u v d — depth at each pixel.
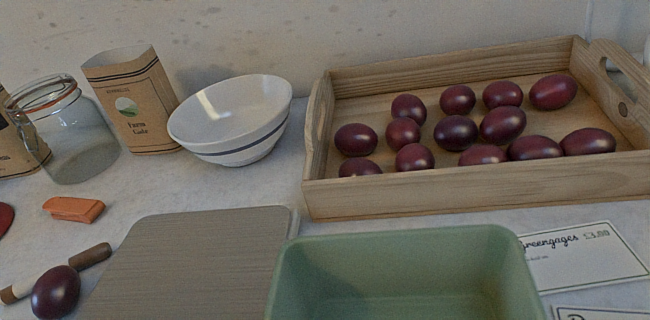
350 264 0.269
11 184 0.629
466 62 0.556
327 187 0.393
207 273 0.366
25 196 0.592
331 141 0.530
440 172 0.371
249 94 0.604
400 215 0.408
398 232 0.255
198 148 0.479
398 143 0.457
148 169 0.581
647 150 0.339
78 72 0.675
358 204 0.403
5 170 0.630
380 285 0.275
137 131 0.584
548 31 0.558
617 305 0.298
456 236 0.248
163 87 0.567
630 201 0.368
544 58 0.541
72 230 0.504
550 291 0.314
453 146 0.446
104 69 0.528
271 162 0.532
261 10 0.581
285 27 0.592
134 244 0.416
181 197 0.513
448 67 0.563
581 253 0.334
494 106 0.488
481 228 0.244
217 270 0.366
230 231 0.403
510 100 0.473
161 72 0.565
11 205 0.580
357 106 0.587
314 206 0.411
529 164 0.355
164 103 0.565
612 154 0.343
